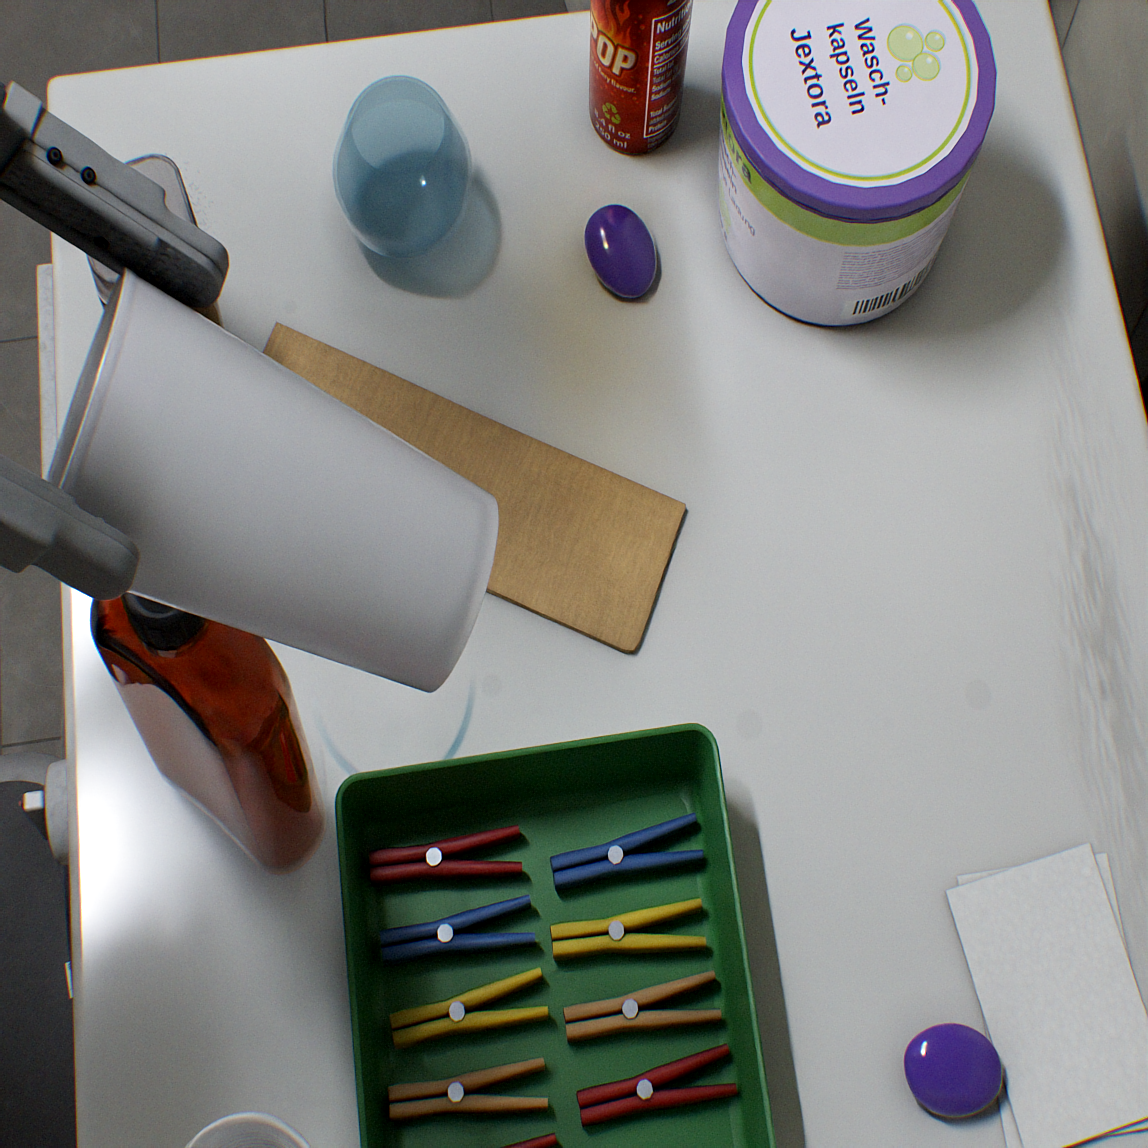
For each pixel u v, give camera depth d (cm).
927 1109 88.7
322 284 102.5
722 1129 87.9
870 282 98.1
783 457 99.6
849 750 94.4
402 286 102.6
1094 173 134.4
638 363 101.3
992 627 96.7
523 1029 89.3
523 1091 88.3
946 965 91.0
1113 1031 89.7
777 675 95.6
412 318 101.9
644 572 96.9
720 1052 88.0
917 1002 90.3
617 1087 87.3
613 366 101.2
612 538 97.5
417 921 90.9
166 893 91.4
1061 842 93.1
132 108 106.0
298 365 100.3
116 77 106.6
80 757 93.6
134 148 105.1
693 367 101.3
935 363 101.6
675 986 88.9
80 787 93.1
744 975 85.7
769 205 94.9
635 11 95.5
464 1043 89.0
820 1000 90.3
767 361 101.5
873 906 91.8
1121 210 130.0
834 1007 90.2
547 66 107.4
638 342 101.7
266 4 229.8
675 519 97.9
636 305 102.4
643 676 95.5
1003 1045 89.3
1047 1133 88.1
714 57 107.8
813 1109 88.6
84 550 57.6
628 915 90.0
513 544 97.2
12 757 172.7
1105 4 129.2
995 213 104.8
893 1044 89.7
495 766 89.4
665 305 102.5
